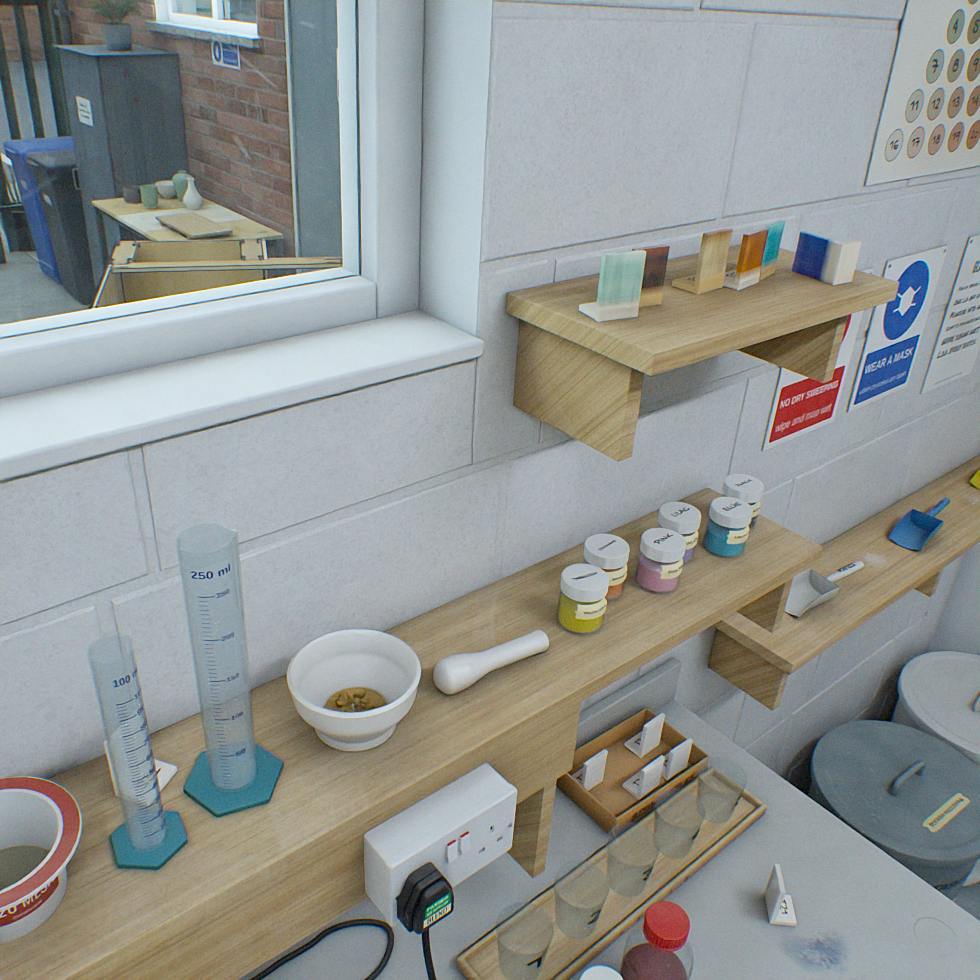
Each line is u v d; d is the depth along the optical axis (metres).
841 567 1.627
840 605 1.525
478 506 1.024
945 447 1.910
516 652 0.949
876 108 1.205
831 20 1.071
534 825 1.064
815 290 0.970
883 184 1.298
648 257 0.862
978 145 1.431
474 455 0.985
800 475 1.521
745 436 1.343
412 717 0.889
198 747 0.840
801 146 1.132
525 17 0.794
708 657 1.583
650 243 1.026
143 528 0.764
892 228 1.369
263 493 0.825
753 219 1.136
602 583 0.992
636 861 1.222
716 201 1.068
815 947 1.127
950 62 1.271
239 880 0.720
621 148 0.932
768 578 1.128
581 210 0.932
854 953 1.122
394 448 0.905
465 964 1.068
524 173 0.864
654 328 0.835
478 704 0.909
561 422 0.930
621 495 1.199
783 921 1.150
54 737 0.790
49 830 0.715
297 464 0.836
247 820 0.771
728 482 1.208
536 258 0.925
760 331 0.873
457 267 0.910
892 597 1.559
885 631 2.170
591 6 0.835
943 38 1.233
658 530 1.094
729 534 1.144
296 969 1.070
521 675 0.950
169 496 0.764
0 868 0.709
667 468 1.244
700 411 1.237
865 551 1.678
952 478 1.952
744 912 1.167
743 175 1.081
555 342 0.903
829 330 1.060
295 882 0.770
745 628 1.458
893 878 1.222
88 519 0.725
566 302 0.889
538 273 0.932
